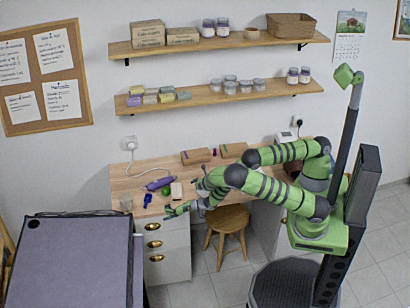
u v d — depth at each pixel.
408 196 3.374
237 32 2.231
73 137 2.407
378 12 2.387
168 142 2.600
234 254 2.920
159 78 2.325
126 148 2.503
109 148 2.518
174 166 2.547
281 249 2.688
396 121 3.019
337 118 2.832
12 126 2.239
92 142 2.462
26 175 2.476
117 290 1.467
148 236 2.291
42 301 1.389
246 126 2.675
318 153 1.910
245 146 2.633
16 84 2.098
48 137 2.362
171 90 2.297
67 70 2.139
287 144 1.878
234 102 2.544
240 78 2.453
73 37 2.039
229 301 2.559
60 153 2.449
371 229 3.061
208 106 2.516
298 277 2.408
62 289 1.451
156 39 2.007
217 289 2.649
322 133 2.879
